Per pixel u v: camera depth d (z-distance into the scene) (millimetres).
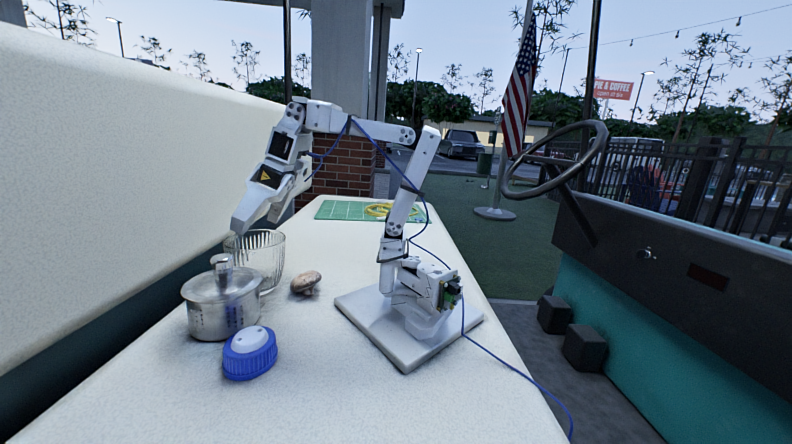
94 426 224
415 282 362
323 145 2287
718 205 2771
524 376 310
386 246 353
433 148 323
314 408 254
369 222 808
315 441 227
